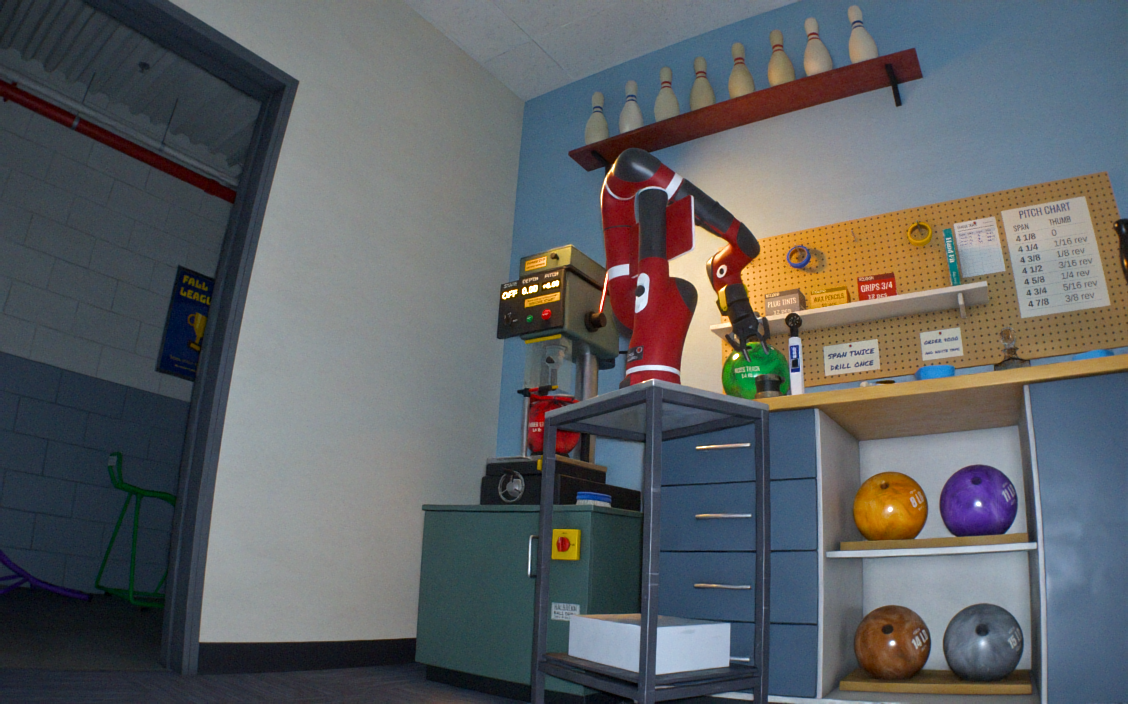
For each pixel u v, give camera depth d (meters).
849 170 2.496
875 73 2.416
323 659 2.185
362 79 2.694
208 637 1.855
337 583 2.298
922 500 1.717
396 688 2.006
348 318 2.514
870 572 2.061
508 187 3.474
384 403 2.612
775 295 2.392
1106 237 1.871
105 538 3.328
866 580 2.061
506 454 3.092
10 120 3.063
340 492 2.376
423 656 2.181
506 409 3.163
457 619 2.141
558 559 1.988
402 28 2.928
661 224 1.785
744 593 1.715
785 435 1.772
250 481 2.077
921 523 1.710
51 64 3.190
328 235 2.475
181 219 3.979
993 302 2.053
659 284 1.726
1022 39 2.190
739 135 2.830
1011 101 2.173
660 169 1.856
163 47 3.163
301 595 2.165
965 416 1.806
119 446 3.485
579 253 2.548
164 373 3.774
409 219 2.849
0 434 2.921
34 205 3.178
